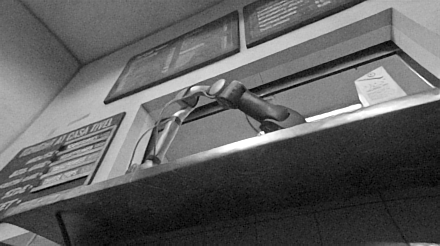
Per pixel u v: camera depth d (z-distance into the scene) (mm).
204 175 597
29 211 727
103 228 786
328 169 562
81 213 731
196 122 3276
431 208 556
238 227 697
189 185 625
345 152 525
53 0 2382
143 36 2554
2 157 1811
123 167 1235
